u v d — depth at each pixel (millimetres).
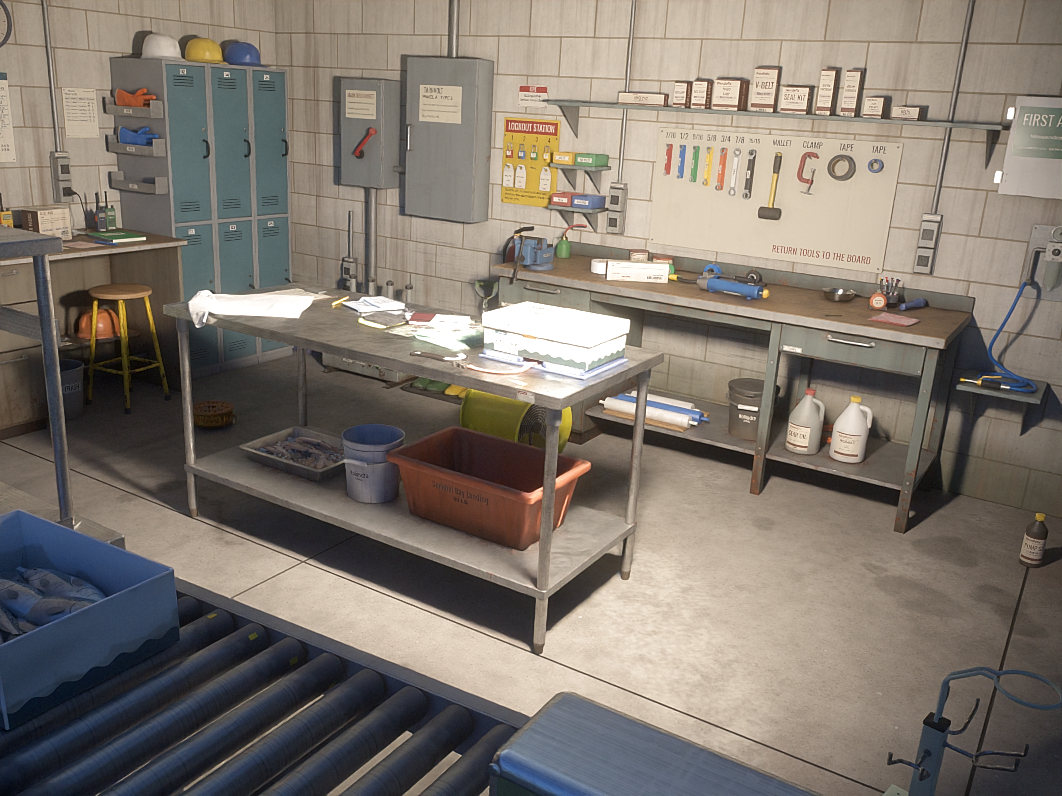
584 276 4668
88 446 4527
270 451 3861
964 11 4061
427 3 5496
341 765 1137
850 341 3956
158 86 5066
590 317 3089
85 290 5374
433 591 3376
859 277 4549
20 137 4907
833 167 4445
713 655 3075
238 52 5597
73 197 5220
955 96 4129
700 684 2916
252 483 3630
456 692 1276
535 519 3199
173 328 5294
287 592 3315
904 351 3883
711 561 3719
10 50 4775
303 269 6524
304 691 1287
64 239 4868
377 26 5723
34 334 1735
